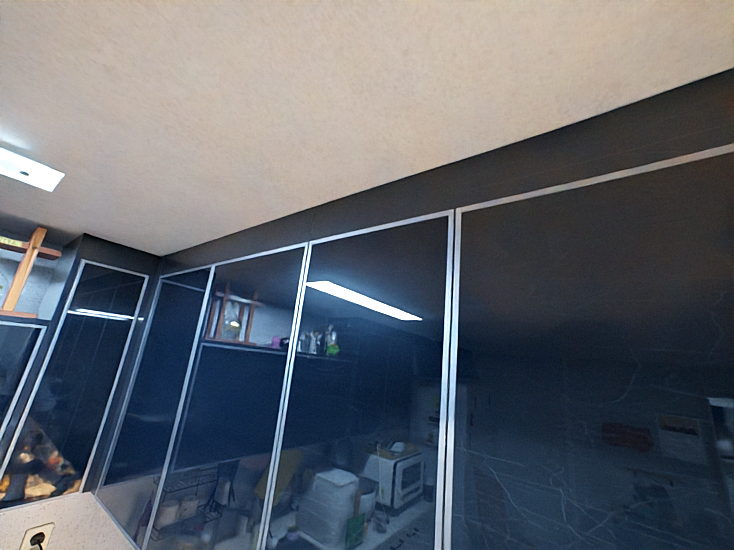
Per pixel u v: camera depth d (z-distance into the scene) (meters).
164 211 0.855
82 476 1.068
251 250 0.862
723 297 0.300
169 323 1.064
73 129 0.557
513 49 0.343
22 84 0.472
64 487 1.033
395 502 0.435
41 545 1.166
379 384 0.501
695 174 0.336
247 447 0.654
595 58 0.345
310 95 0.428
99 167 0.669
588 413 0.335
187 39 0.371
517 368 0.387
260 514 0.582
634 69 0.354
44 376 1.008
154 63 0.407
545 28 0.321
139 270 1.234
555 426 0.349
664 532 0.285
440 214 0.515
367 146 0.518
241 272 0.858
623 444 0.313
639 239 0.348
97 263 1.127
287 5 0.323
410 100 0.419
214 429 0.742
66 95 0.481
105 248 1.152
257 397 0.677
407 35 0.339
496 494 0.366
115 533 1.391
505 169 0.470
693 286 0.314
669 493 0.288
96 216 0.944
